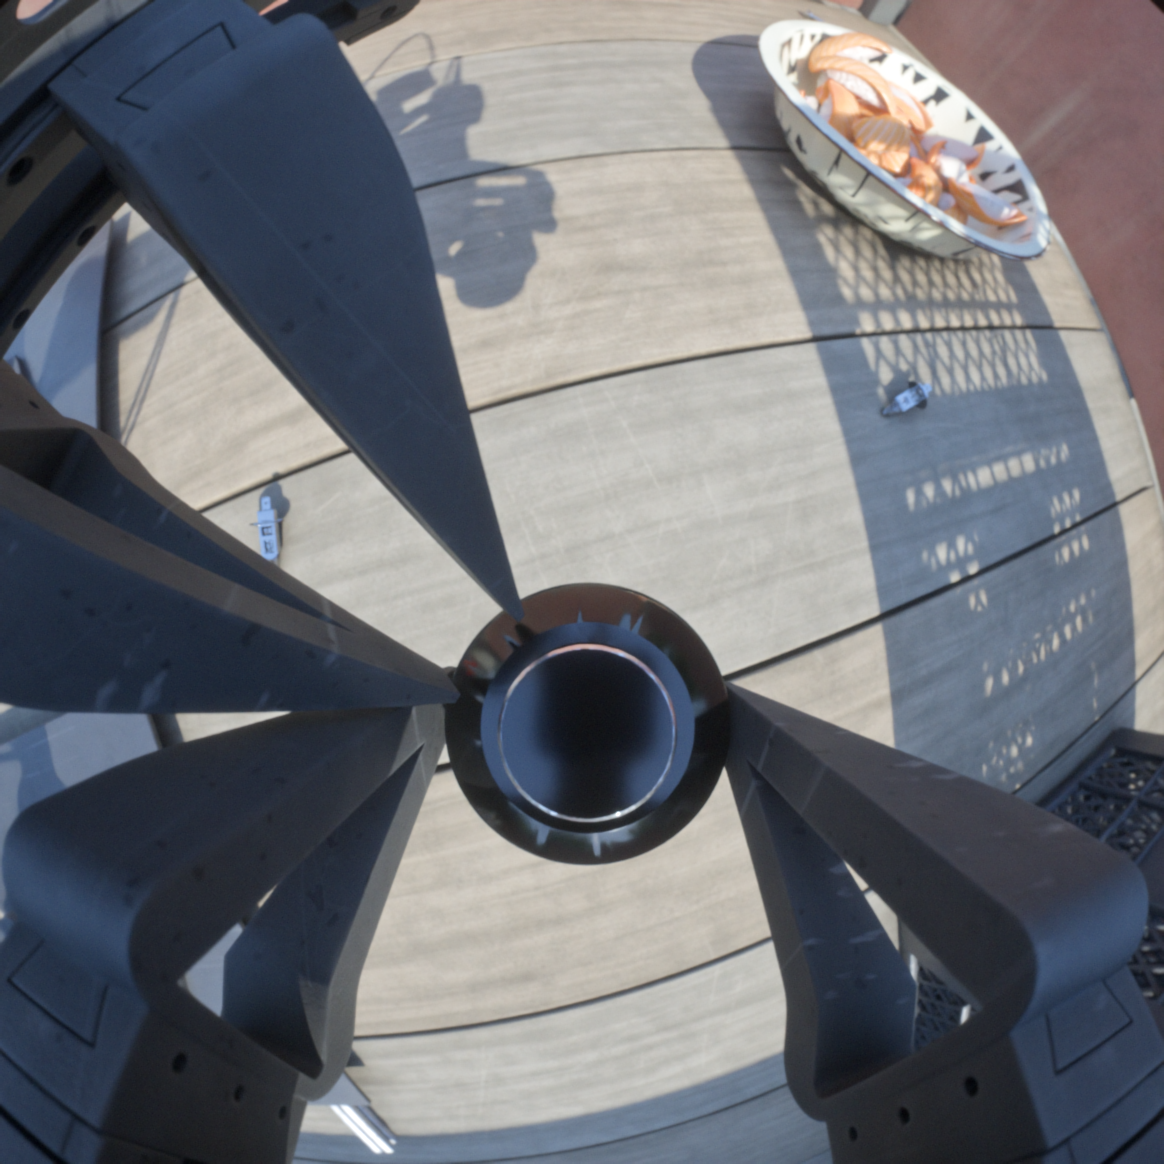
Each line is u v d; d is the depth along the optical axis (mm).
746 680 315
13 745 241
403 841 74
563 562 308
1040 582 341
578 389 313
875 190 268
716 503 317
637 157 325
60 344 255
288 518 296
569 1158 289
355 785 58
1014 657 336
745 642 316
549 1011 299
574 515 310
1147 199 214
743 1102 306
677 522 315
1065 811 302
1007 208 271
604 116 325
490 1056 291
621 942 302
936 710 327
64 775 246
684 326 321
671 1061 301
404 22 315
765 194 332
